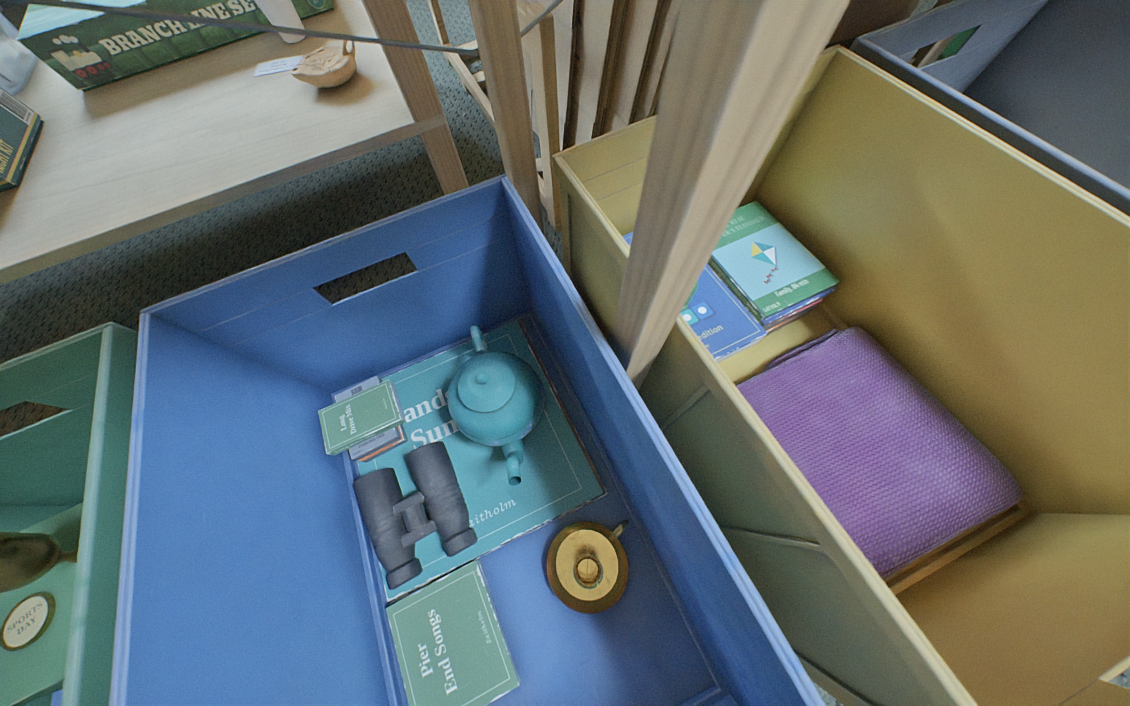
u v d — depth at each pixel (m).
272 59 0.580
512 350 0.564
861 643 0.238
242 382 0.394
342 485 0.486
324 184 0.802
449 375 0.554
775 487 0.253
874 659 0.232
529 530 0.457
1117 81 0.462
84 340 0.318
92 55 0.556
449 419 0.525
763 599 0.369
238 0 0.576
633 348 0.263
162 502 0.266
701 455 0.355
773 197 0.560
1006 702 0.242
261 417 0.398
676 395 0.348
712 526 0.215
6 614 0.356
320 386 0.531
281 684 0.292
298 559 0.363
